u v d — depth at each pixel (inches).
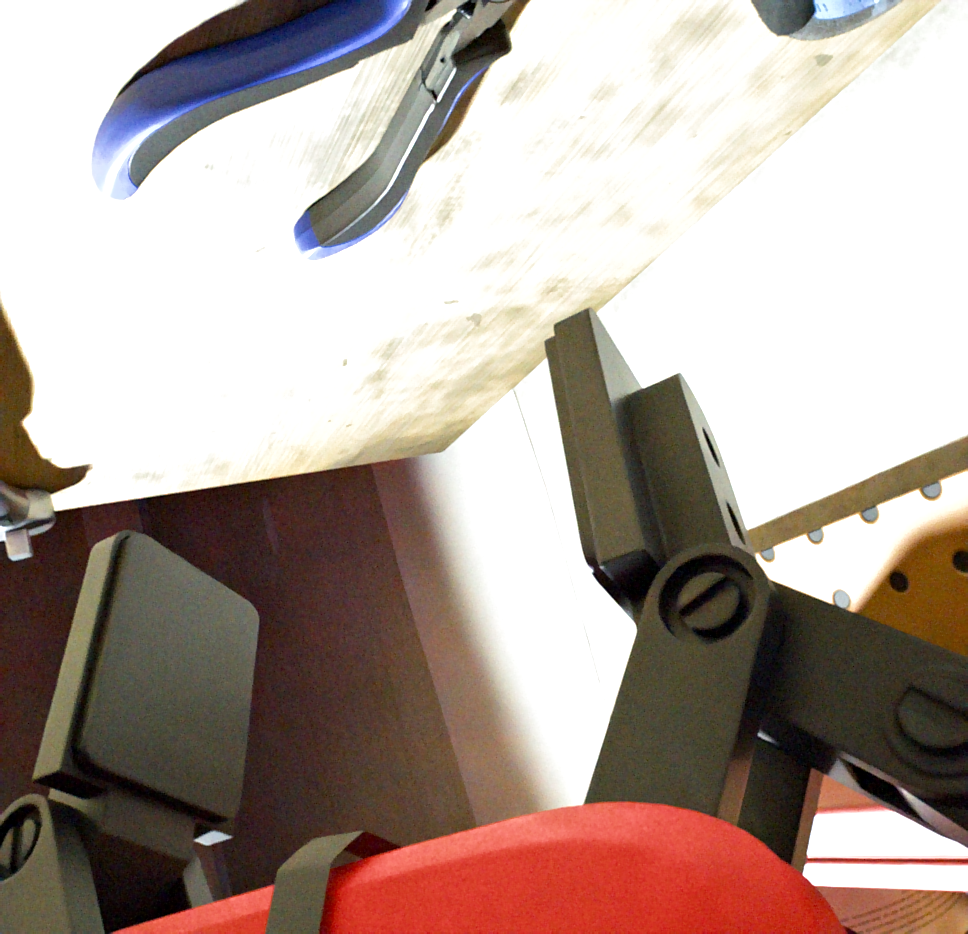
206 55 8.31
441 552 25.29
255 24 8.33
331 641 33.95
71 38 7.86
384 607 29.27
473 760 25.39
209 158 9.92
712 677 3.20
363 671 31.61
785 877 2.38
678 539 3.85
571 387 4.23
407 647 28.18
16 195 9.53
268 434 18.71
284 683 39.80
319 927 2.71
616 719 3.29
